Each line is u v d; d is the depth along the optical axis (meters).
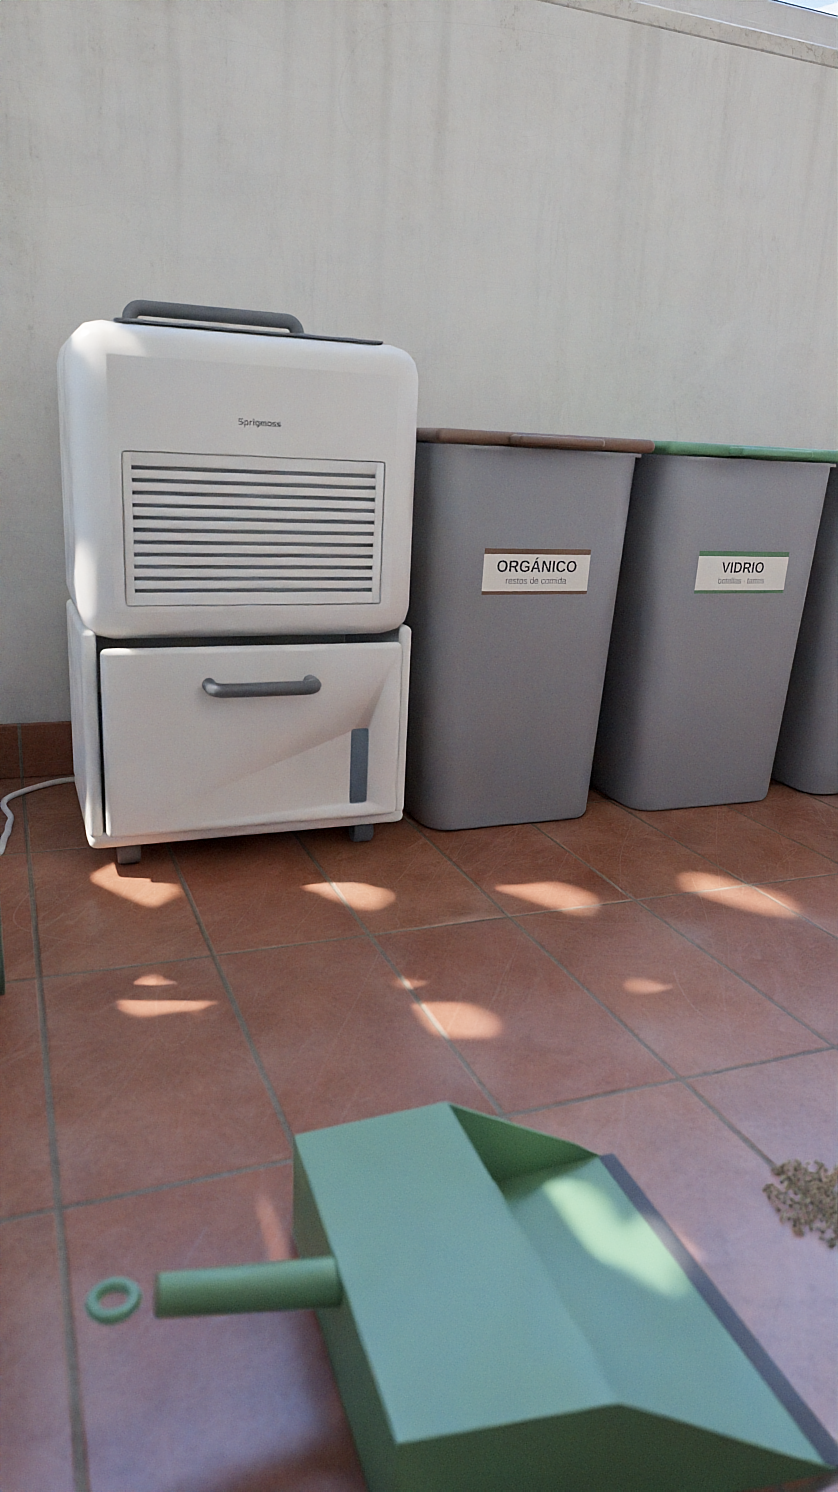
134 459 0.944
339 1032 0.789
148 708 0.999
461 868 1.110
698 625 1.254
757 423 1.600
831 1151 0.679
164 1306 0.448
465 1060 0.762
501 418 1.446
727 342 1.544
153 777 1.019
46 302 1.205
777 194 1.510
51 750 1.331
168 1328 0.520
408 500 1.054
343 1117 0.689
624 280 1.459
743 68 1.440
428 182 1.326
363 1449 0.446
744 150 1.473
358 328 1.342
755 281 1.534
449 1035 0.792
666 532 1.208
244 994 0.836
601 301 1.454
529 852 1.164
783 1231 0.606
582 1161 0.655
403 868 1.102
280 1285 0.466
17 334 1.203
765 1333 0.534
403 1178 0.538
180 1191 0.614
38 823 1.177
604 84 1.376
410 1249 0.491
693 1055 0.782
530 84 1.341
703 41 1.409
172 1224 0.588
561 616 1.181
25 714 1.317
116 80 1.172
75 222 1.194
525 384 1.445
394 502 1.042
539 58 1.336
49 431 1.242
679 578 1.224
